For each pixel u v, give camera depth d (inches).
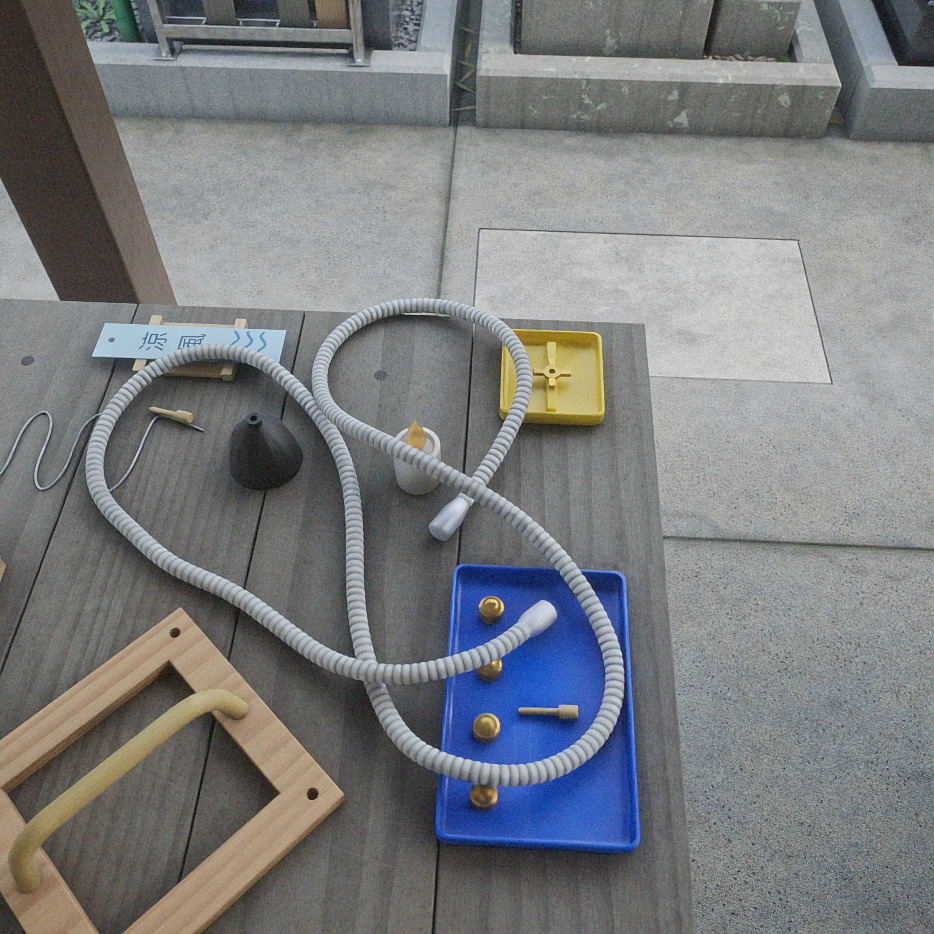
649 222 85.83
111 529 28.85
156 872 22.92
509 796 23.86
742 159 91.51
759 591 62.98
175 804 23.89
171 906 22.02
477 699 25.41
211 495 29.62
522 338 33.36
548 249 83.61
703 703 58.27
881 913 51.11
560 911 22.40
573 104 91.93
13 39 34.66
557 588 27.45
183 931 21.70
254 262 82.56
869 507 67.05
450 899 22.56
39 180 39.89
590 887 22.72
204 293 80.20
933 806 54.53
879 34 93.48
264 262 82.56
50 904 22.05
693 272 81.81
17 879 21.58
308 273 81.71
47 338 33.72
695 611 62.08
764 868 52.49
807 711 57.96
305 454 30.59
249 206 87.18
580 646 26.35
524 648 26.31
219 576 27.45
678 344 76.64
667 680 25.91
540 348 33.22
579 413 30.82
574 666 25.99
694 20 89.17
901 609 62.18
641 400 31.98
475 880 22.81
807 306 79.29
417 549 28.43
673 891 22.67
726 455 69.83
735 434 71.03
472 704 25.33
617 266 82.27
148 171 90.33
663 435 70.97
